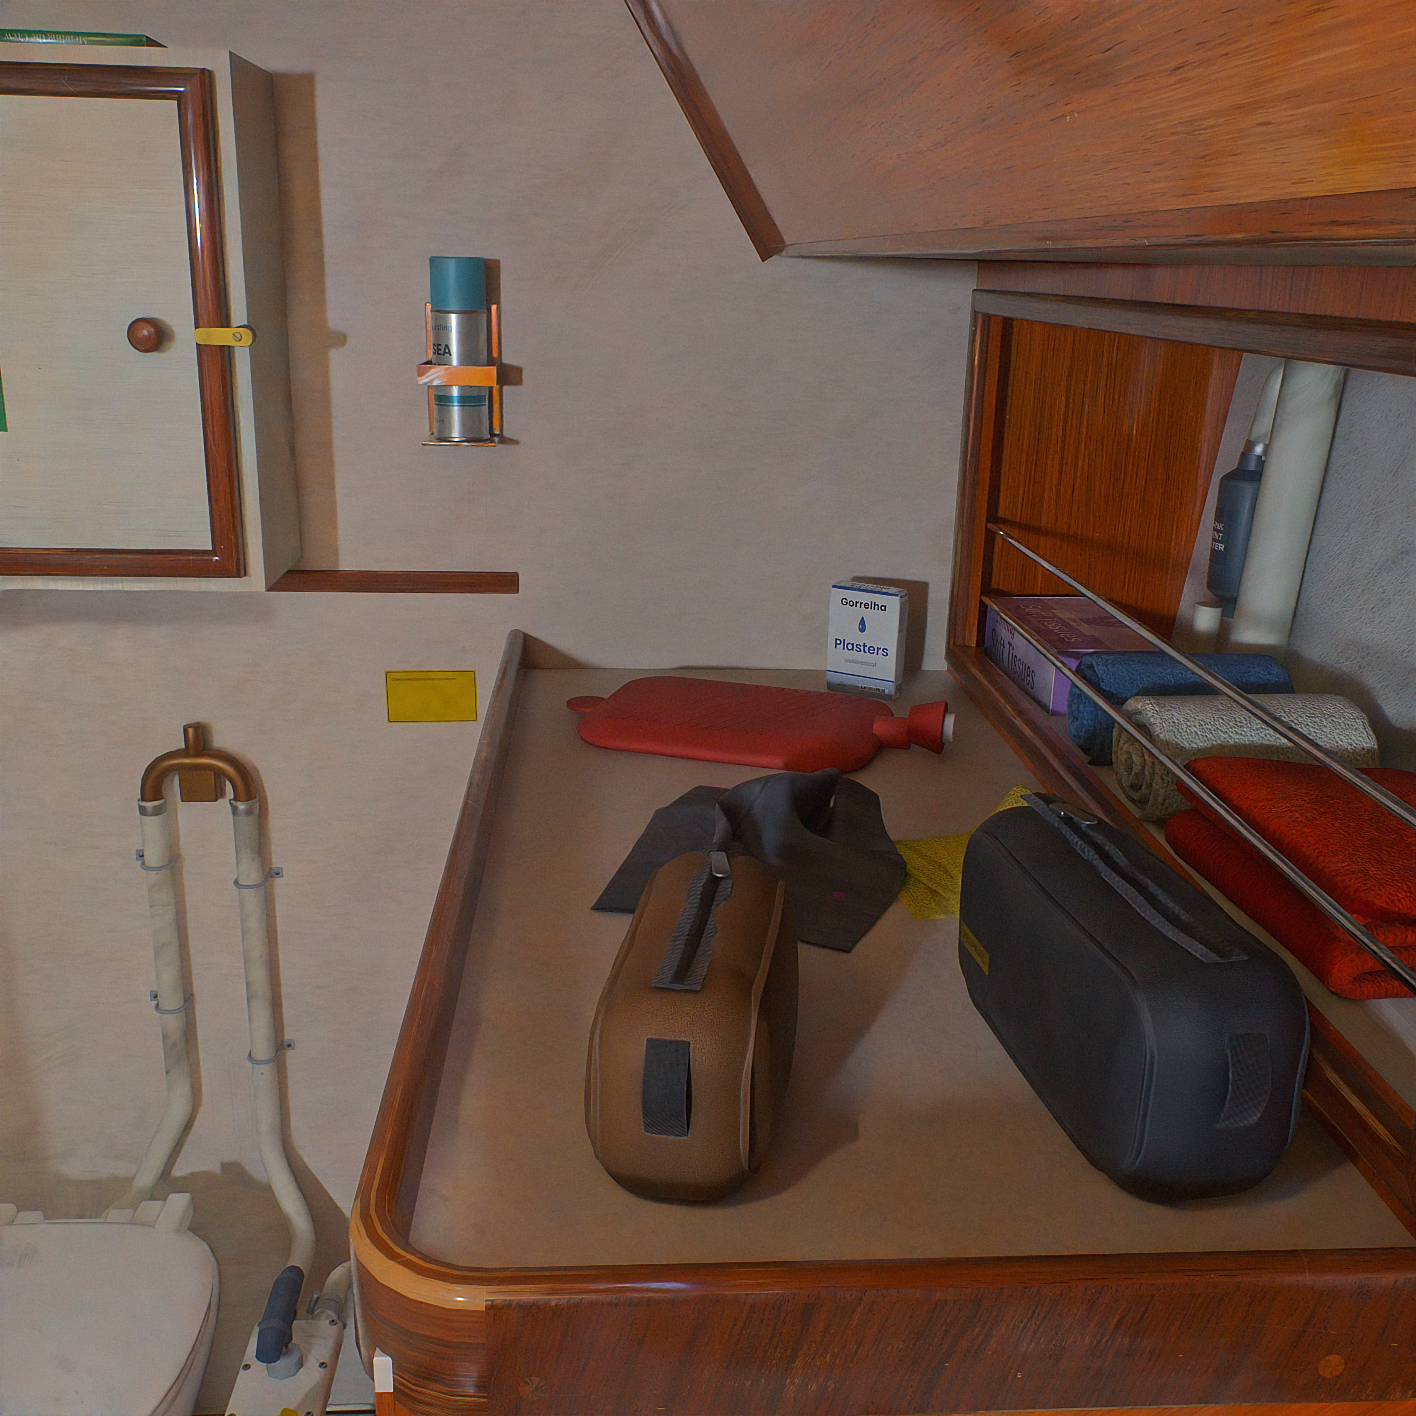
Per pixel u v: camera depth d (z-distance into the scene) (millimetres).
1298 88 286
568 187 1293
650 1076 575
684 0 1011
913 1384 530
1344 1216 622
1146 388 1383
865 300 1339
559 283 1317
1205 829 896
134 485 1187
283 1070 1537
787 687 1379
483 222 1297
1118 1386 537
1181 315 825
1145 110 363
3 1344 1233
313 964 1502
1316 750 721
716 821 955
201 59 1108
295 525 1350
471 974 813
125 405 1167
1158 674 1087
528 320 1325
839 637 1350
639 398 1352
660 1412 527
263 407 1223
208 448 1175
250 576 1228
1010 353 1365
